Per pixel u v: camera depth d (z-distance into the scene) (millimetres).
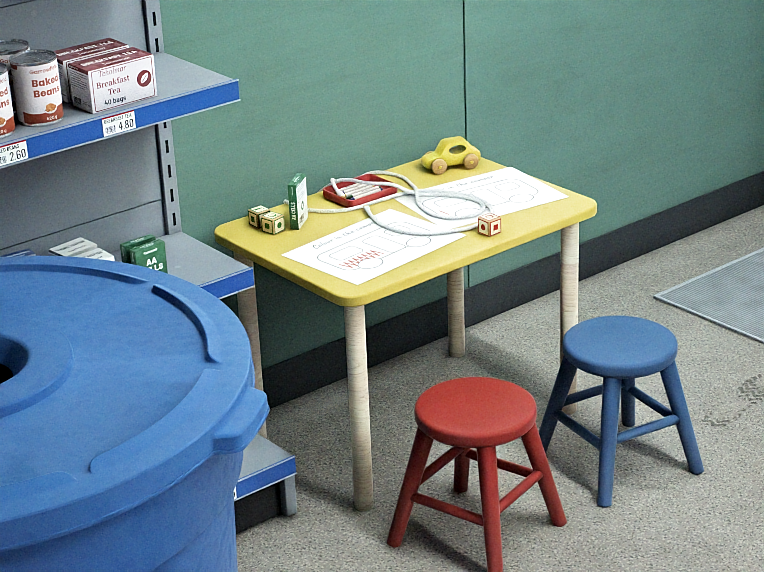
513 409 3046
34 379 1952
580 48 3931
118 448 1813
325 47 3446
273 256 3209
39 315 2140
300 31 3392
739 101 4378
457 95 3726
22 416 1902
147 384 1960
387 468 3410
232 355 2018
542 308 4051
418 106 3662
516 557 3107
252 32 3317
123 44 2916
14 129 2746
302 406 3657
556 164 4004
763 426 3504
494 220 3244
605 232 4198
